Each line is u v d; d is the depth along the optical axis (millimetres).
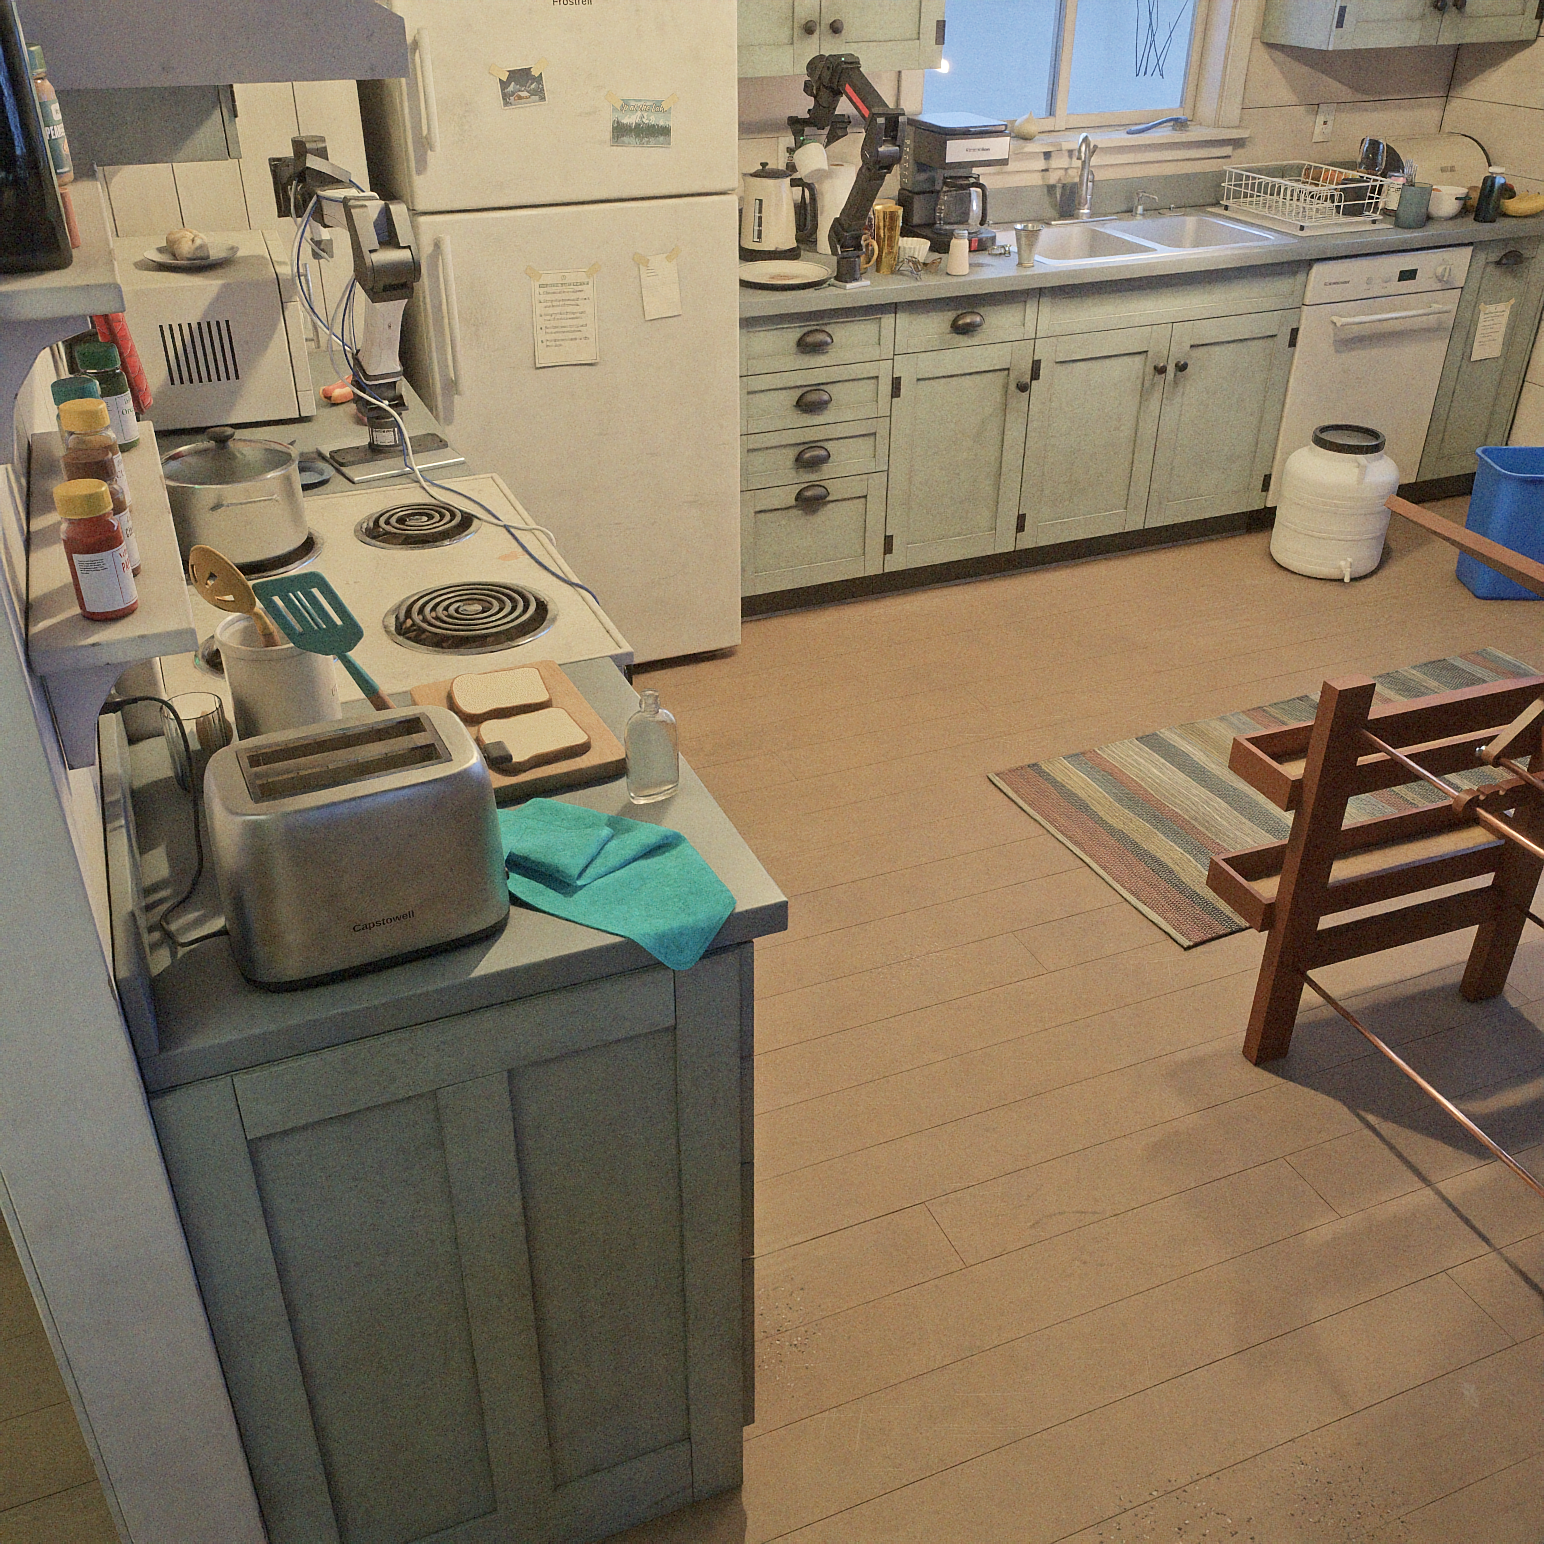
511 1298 1604
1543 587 2105
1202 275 4186
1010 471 4247
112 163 2150
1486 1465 1970
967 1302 2188
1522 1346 2129
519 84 3106
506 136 3146
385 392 2585
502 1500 1761
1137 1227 2312
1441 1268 2247
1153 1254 2267
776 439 3908
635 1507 1871
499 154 3157
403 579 2197
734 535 3815
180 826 1612
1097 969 2861
